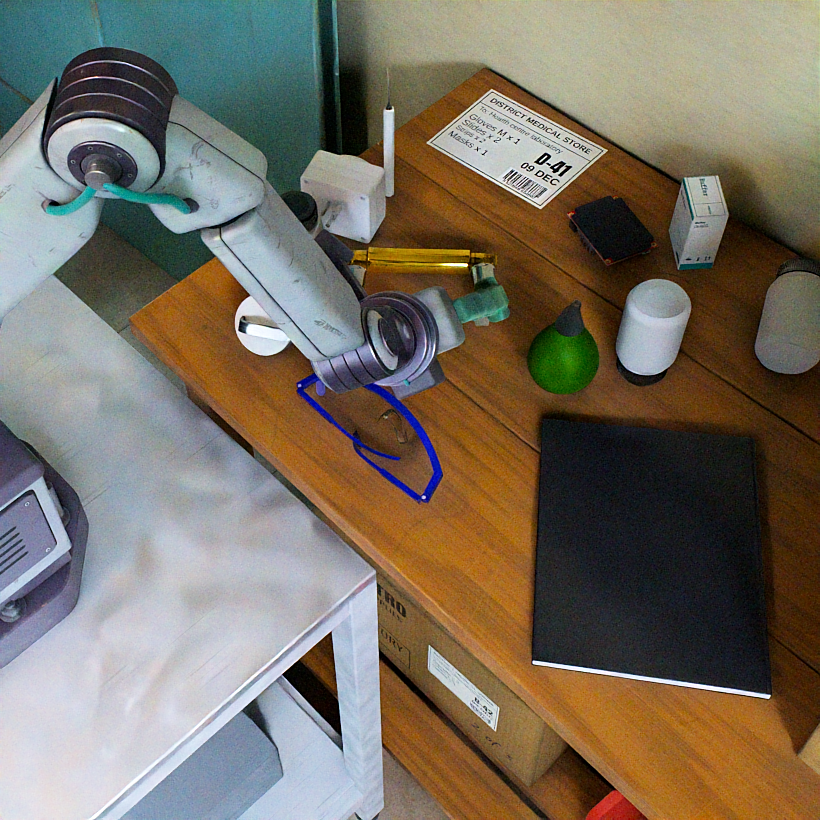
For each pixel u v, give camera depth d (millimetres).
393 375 927
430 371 948
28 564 1110
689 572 1057
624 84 1303
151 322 1291
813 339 1128
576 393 1180
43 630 1175
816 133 1153
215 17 1659
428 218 1323
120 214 2328
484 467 1147
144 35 1840
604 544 1080
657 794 972
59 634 1180
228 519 1226
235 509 1232
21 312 1409
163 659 1153
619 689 1019
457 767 1614
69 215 760
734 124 1221
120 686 1144
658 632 1031
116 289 2341
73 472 1280
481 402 1187
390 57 1598
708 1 1160
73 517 1197
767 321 1152
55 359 1365
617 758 990
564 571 1070
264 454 1205
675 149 1301
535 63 1390
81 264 2387
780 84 1152
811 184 1192
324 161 1287
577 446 1136
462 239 1302
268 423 1203
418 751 1631
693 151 1283
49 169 729
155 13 1774
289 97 1625
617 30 1267
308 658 1719
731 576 1051
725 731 992
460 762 1617
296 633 1151
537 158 1351
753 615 1030
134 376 1339
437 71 1537
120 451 1287
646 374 1156
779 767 973
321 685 1860
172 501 1246
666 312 1094
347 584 1172
